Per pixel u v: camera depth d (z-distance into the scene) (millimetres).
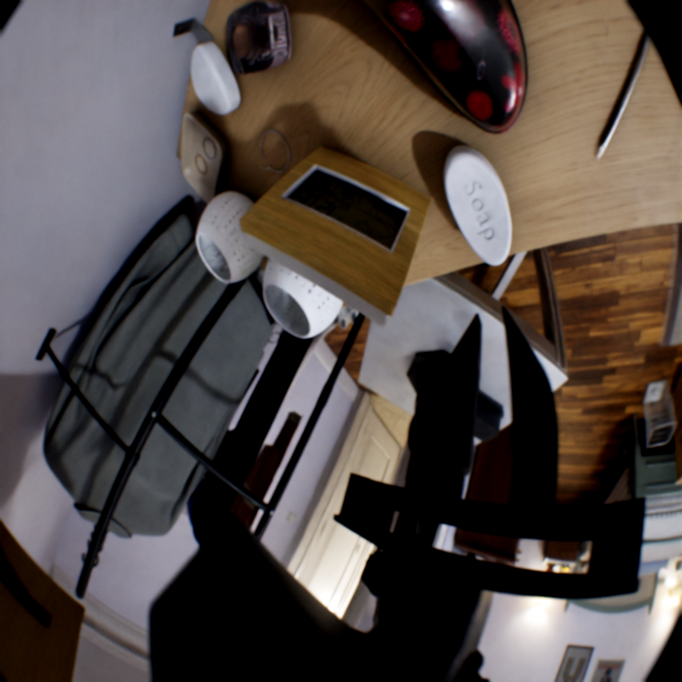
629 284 365
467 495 1343
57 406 262
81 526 840
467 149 135
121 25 65
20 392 173
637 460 404
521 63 60
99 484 362
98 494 355
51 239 156
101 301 421
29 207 89
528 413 63
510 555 851
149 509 491
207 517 662
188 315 548
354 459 2453
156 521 507
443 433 90
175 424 543
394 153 191
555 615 1012
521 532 52
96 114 121
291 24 132
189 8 116
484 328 396
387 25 88
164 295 470
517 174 131
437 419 96
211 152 294
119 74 112
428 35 77
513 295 894
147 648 893
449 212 199
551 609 1101
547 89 68
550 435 52
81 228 217
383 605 187
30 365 194
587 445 965
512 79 69
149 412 375
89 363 331
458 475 101
